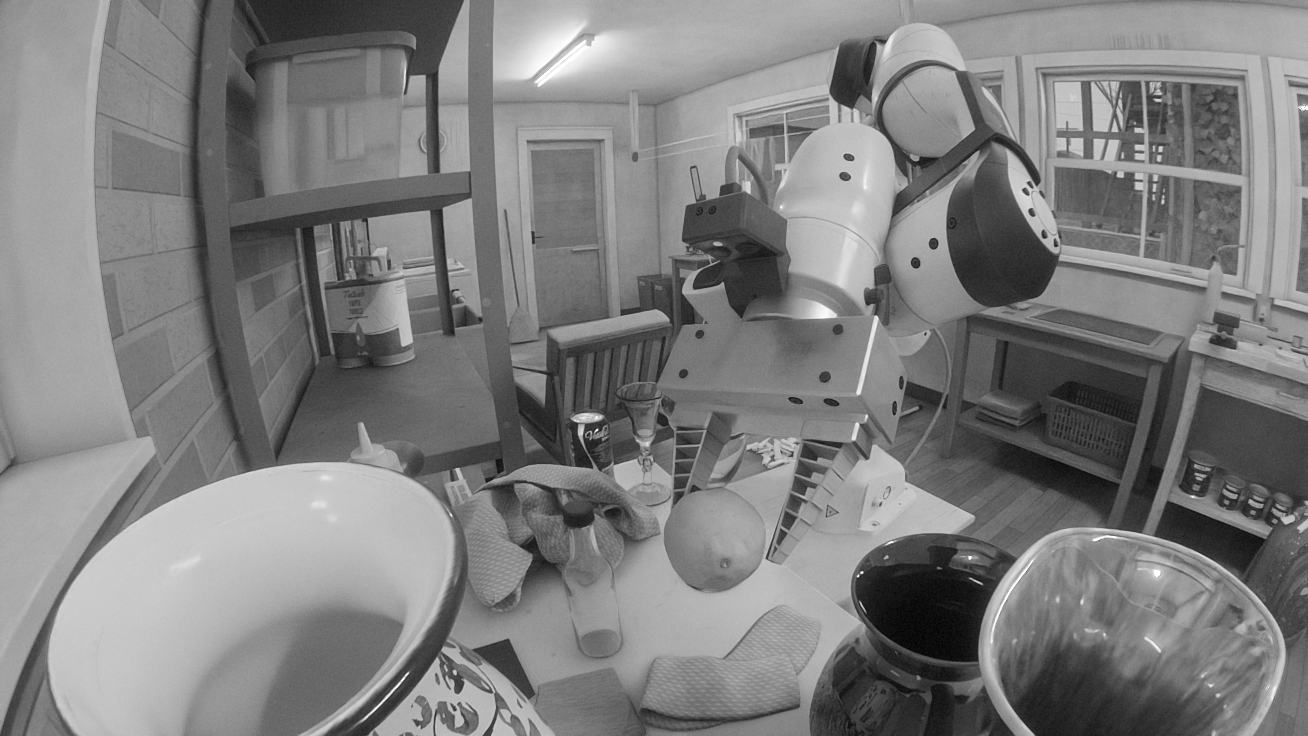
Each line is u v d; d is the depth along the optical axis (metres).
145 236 0.338
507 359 0.760
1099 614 0.164
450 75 3.498
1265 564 0.938
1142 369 1.619
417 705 0.143
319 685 0.241
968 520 0.757
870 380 0.259
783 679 0.422
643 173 5.752
